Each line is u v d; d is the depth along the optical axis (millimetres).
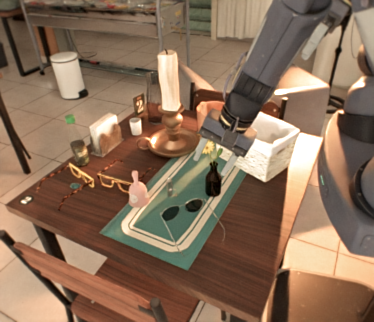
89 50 4824
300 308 1202
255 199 959
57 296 994
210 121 653
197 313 1460
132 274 1106
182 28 5674
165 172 1075
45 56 4356
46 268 784
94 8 3131
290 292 1257
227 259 788
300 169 1071
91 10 3161
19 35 5726
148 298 1032
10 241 774
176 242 833
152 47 4845
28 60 4532
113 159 1150
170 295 1038
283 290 1265
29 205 966
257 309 681
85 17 3240
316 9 388
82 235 864
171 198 970
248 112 606
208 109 1274
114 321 973
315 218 1914
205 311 1466
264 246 817
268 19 430
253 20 4634
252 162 1010
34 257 756
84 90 3427
